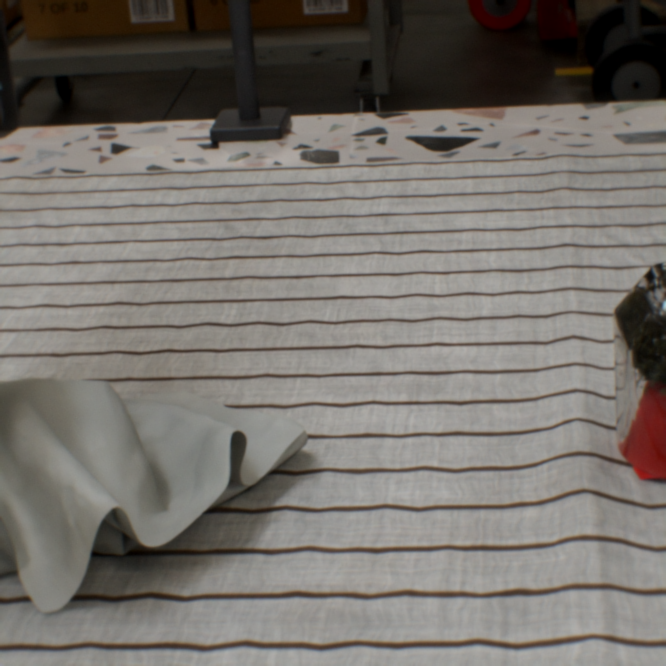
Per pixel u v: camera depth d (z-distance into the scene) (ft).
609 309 3.408
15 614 2.522
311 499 2.778
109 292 3.705
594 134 4.508
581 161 4.288
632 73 12.863
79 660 2.396
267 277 3.715
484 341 3.310
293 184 4.299
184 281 3.731
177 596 2.534
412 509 2.722
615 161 4.274
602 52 14.047
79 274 3.821
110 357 3.377
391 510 2.724
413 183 4.235
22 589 2.586
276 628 2.435
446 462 2.861
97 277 3.795
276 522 2.717
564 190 4.085
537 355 3.230
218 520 2.737
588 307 3.416
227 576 2.576
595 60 14.078
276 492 2.809
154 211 4.187
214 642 2.414
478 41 15.883
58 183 4.457
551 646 2.339
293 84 14.959
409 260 3.746
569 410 2.964
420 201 4.105
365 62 13.438
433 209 4.044
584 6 15.097
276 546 2.647
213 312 3.552
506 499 2.729
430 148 4.504
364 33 13.080
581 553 2.526
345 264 3.753
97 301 3.661
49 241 4.042
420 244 3.833
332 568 2.574
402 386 3.150
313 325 3.449
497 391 3.099
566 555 2.533
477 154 4.425
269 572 2.578
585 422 2.908
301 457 2.918
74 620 2.493
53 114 14.644
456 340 3.325
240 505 2.778
